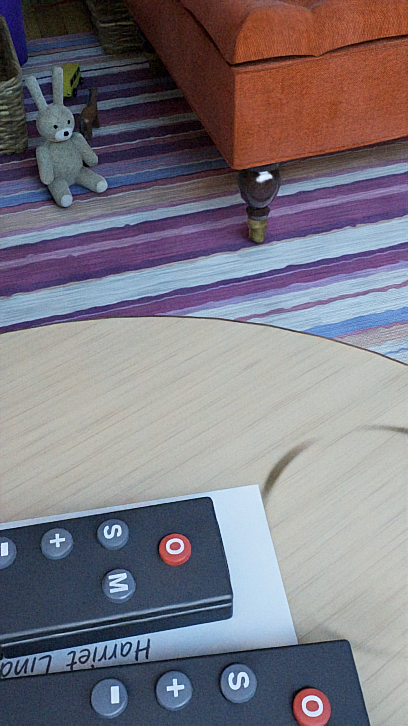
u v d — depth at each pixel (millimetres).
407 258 1268
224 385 360
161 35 1254
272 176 1174
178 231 1330
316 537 304
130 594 265
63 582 271
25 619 261
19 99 1430
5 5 1652
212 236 1319
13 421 348
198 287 1227
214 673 248
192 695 243
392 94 1071
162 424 345
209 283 1233
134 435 341
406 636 276
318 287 1221
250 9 959
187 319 392
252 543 301
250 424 344
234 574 292
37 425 346
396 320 1167
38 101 1299
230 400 354
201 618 273
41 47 1838
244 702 241
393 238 1305
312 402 352
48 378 365
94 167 1474
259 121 1038
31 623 260
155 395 357
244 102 1013
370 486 320
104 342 381
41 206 1389
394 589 288
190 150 1509
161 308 1195
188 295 1215
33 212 1377
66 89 1638
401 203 1373
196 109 1182
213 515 289
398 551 299
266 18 958
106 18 1723
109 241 1314
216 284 1231
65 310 1197
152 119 1595
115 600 264
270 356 373
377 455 331
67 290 1229
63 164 1371
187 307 1195
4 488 323
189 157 1492
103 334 385
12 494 321
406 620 280
